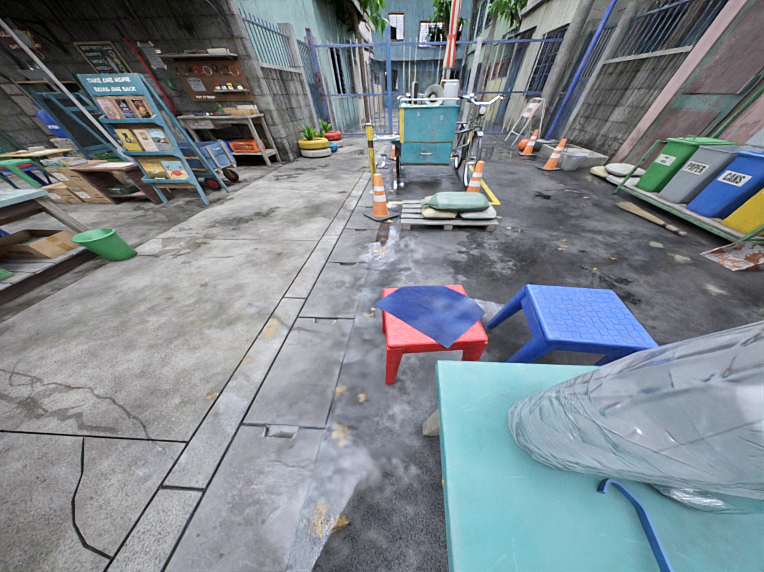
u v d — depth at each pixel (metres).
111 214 2.396
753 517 0.195
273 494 0.703
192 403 0.914
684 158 2.062
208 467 0.756
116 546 0.626
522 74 6.493
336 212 2.361
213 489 0.713
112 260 1.698
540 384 0.285
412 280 1.493
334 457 0.772
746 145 2.060
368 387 0.954
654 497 0.205
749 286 1.406
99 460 0.774
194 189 2.999
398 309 0.763
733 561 0.177
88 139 2.762
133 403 0.917
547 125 5.232
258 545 0.624
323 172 3.564
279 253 1.767
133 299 1.387
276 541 0.629
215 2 2.689
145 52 3.070
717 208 1.821
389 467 0.750
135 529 0.650
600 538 0.187
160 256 1.755
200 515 0.670
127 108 2.004
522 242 1.847
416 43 4.537
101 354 1.093
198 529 0.648
